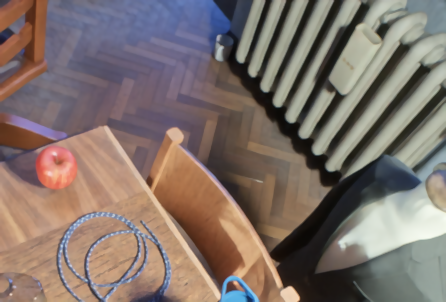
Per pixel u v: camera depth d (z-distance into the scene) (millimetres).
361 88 1381
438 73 1159
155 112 1839
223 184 1755
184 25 2069
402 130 1424
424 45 1169
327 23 1470
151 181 814
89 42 1929
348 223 865
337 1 1395
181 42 2022
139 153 1745
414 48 1183
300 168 1852
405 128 1414
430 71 1213
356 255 840
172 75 1937
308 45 1487
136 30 2005
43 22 1127
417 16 1196
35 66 1233
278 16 1541
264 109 1946
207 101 1910
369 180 838
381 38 1259
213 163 1786
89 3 2022
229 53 1989
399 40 1247
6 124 1430
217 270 791
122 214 762
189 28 2067
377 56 1278
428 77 1182
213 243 774
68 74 1841
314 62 1479
